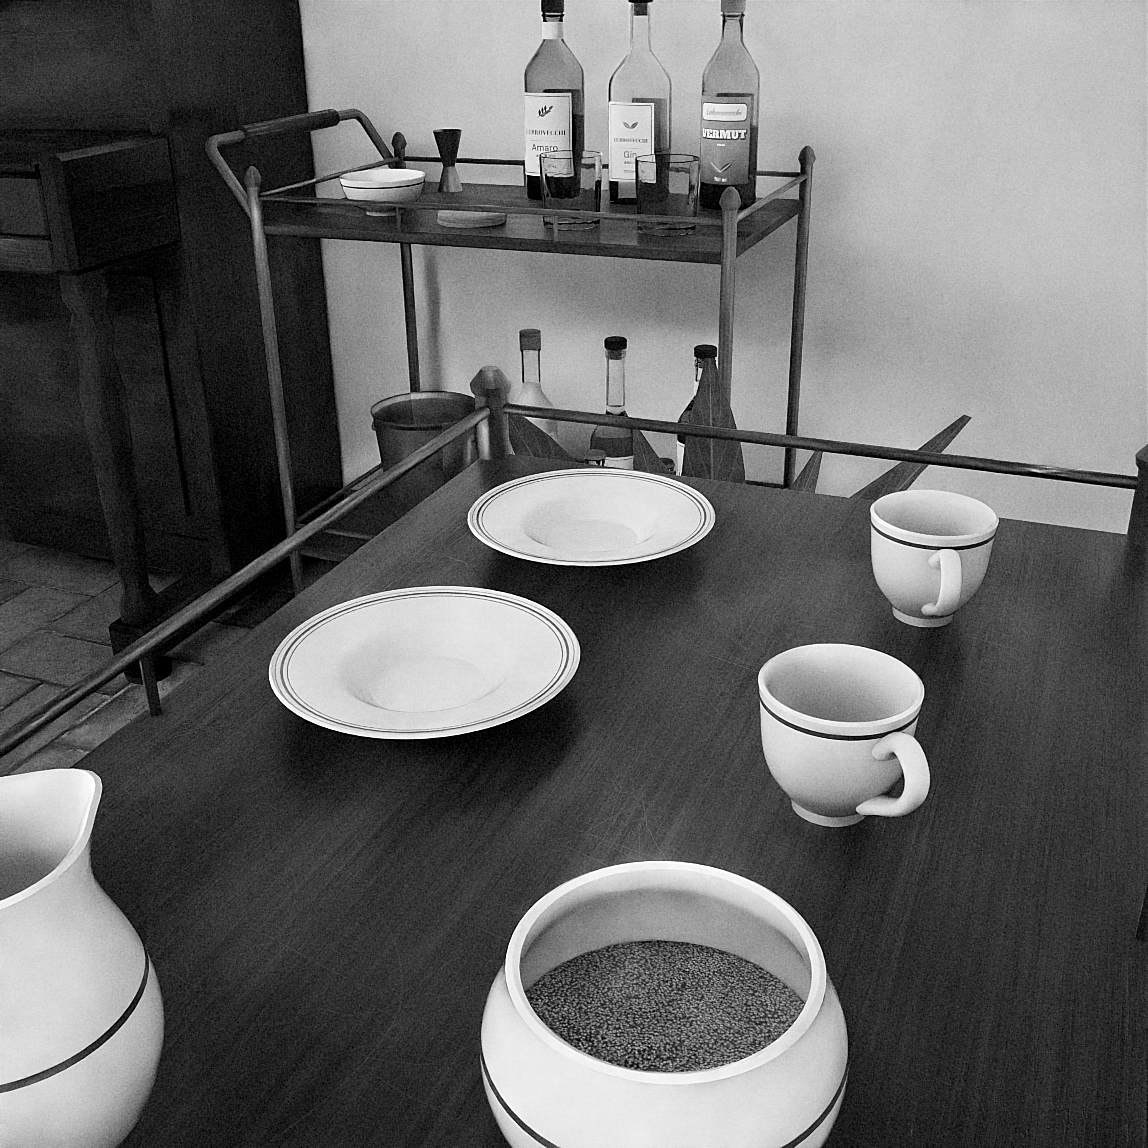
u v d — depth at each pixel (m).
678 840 0.489
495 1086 0.323
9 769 1.785
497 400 0.851
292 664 0.579
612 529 0.747
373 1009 0.411
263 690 0.595
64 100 1.890
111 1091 0.336
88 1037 0.328
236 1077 0.385
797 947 0.344
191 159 1.884
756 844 0.486
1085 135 1.720
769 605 0.666
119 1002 0.338
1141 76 1.665
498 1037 0.325
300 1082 0.383
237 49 1.941
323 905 0.457
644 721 0.566
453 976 0.424
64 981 0.325
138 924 0.448
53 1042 0.322
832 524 0.761
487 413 0.849
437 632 0.619
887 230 1.871
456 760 0.540
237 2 1.922
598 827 0.497
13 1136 0.321
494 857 0.481
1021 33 1.699
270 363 1.808
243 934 0.444
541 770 0.533
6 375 2.190
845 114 1.827
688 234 1.607
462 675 0.596
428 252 2.169
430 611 0.629
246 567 0.628
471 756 0.543
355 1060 0.391
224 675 0.608
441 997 0.415
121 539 1.906
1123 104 1.687
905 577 0.622
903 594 0.628
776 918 0.352
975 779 0.522
